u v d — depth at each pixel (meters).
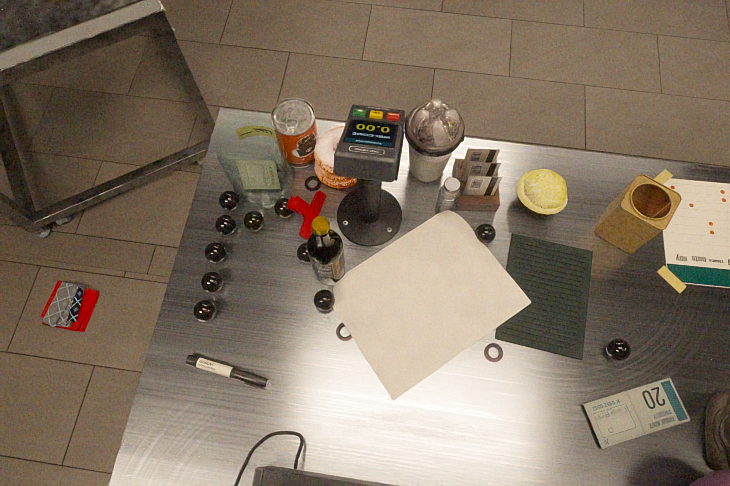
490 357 0.838
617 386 0.824
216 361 0.842
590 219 0.930
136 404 0.818
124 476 0.780
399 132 0.737
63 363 1.747
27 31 1.260
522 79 2.164
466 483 0.774
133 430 0.804
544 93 2.138
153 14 1.358
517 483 0.774
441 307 0.872
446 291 0.882
